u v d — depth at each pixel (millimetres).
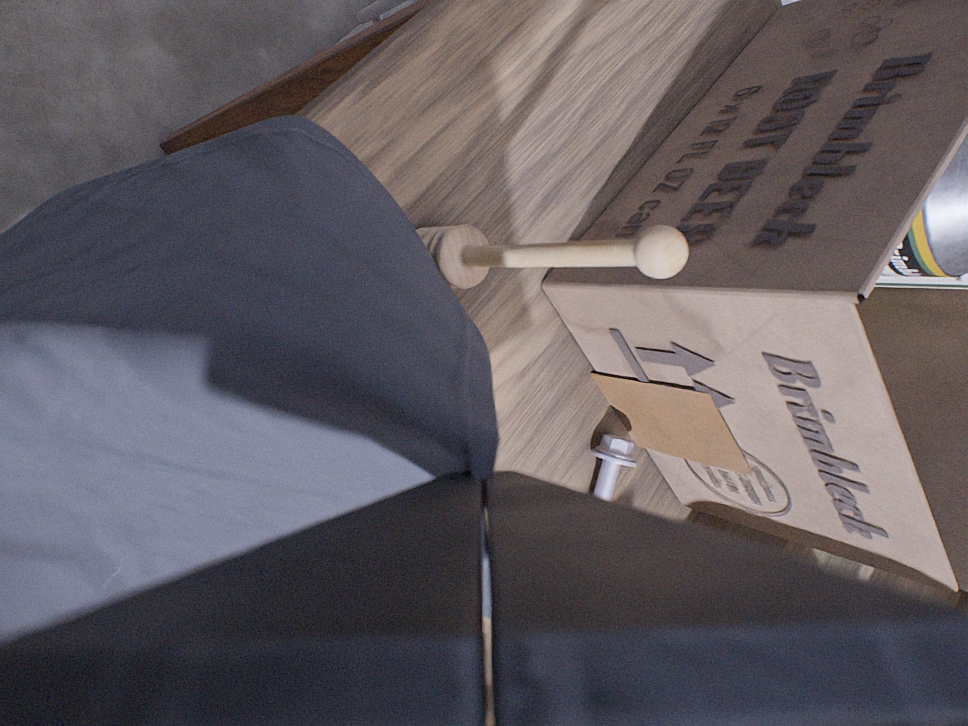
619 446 305
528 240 283
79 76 959
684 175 284
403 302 160
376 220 196
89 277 181
